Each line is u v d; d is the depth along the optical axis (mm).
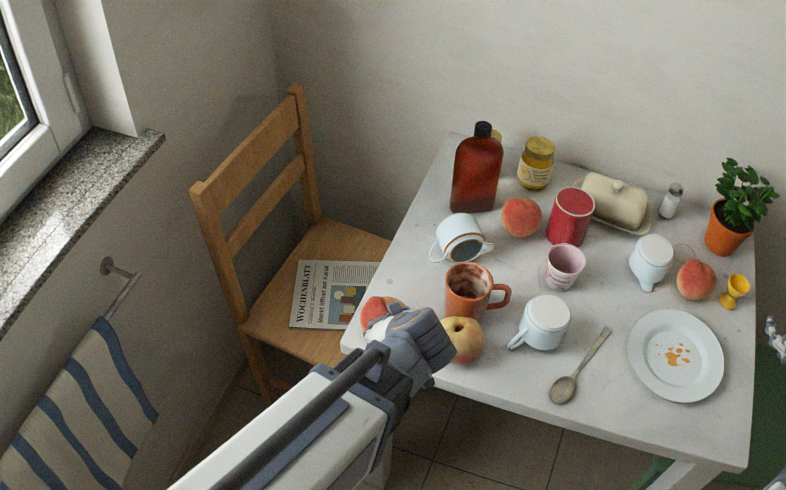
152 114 1110
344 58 1421
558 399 1001
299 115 1386
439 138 1492
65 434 940
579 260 1141
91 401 1010
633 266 1156
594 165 1369
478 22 1225
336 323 1440
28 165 949
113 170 1028
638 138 1270
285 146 1713
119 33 942
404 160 1587
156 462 1481
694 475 1013
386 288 1153
